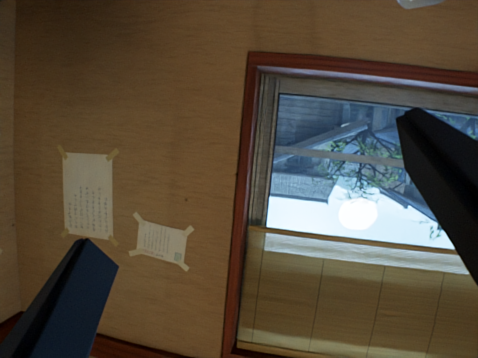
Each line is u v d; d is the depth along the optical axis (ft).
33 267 3.123
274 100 2.653
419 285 2.522
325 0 2.280
